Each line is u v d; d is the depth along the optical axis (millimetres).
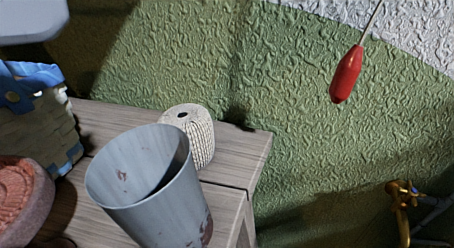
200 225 139
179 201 101
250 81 234
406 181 478
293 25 187
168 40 133
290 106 284
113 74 117
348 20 197
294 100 278
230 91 235
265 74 232
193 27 138
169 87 186
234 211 199
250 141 267
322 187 453
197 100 225
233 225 190
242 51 194
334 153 380
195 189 122
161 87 179
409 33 221
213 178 204
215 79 211
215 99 236
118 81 129
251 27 172
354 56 177
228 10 142
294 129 321
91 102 112
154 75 159
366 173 438
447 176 482
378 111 321
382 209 560
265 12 162
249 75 226
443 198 537
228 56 192
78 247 64
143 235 83
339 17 192
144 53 126
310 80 257
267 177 399
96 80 105
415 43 234
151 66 146
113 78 121
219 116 262
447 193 540
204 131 170
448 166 453
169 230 101
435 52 246
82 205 78
